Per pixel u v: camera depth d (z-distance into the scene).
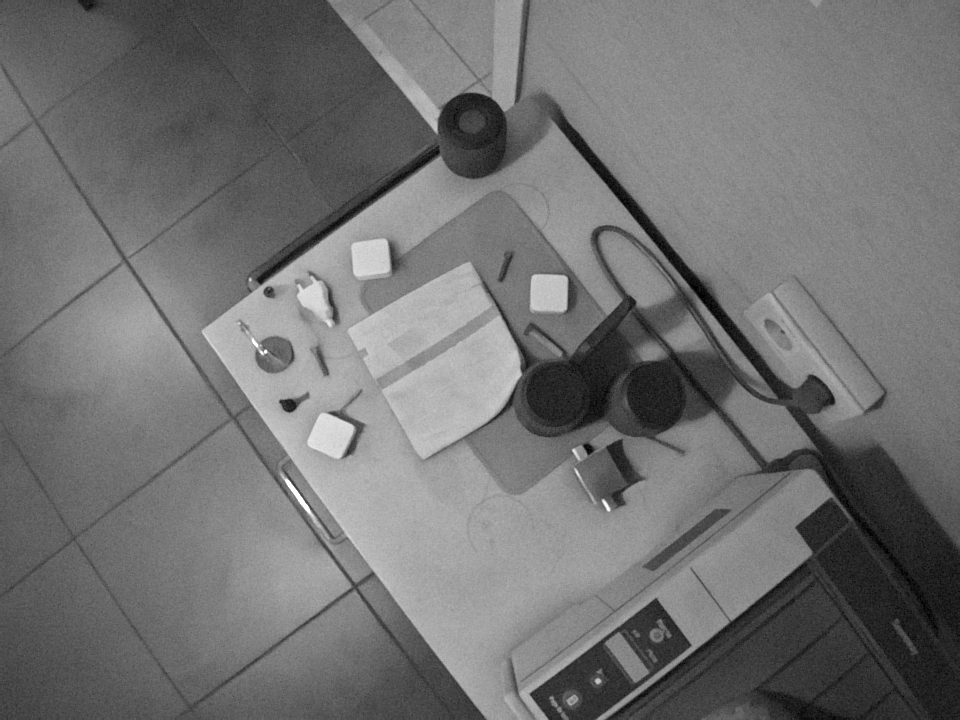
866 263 0.718
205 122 1.989
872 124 0.592
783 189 0.761
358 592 1.819
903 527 0.998
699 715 0.775
